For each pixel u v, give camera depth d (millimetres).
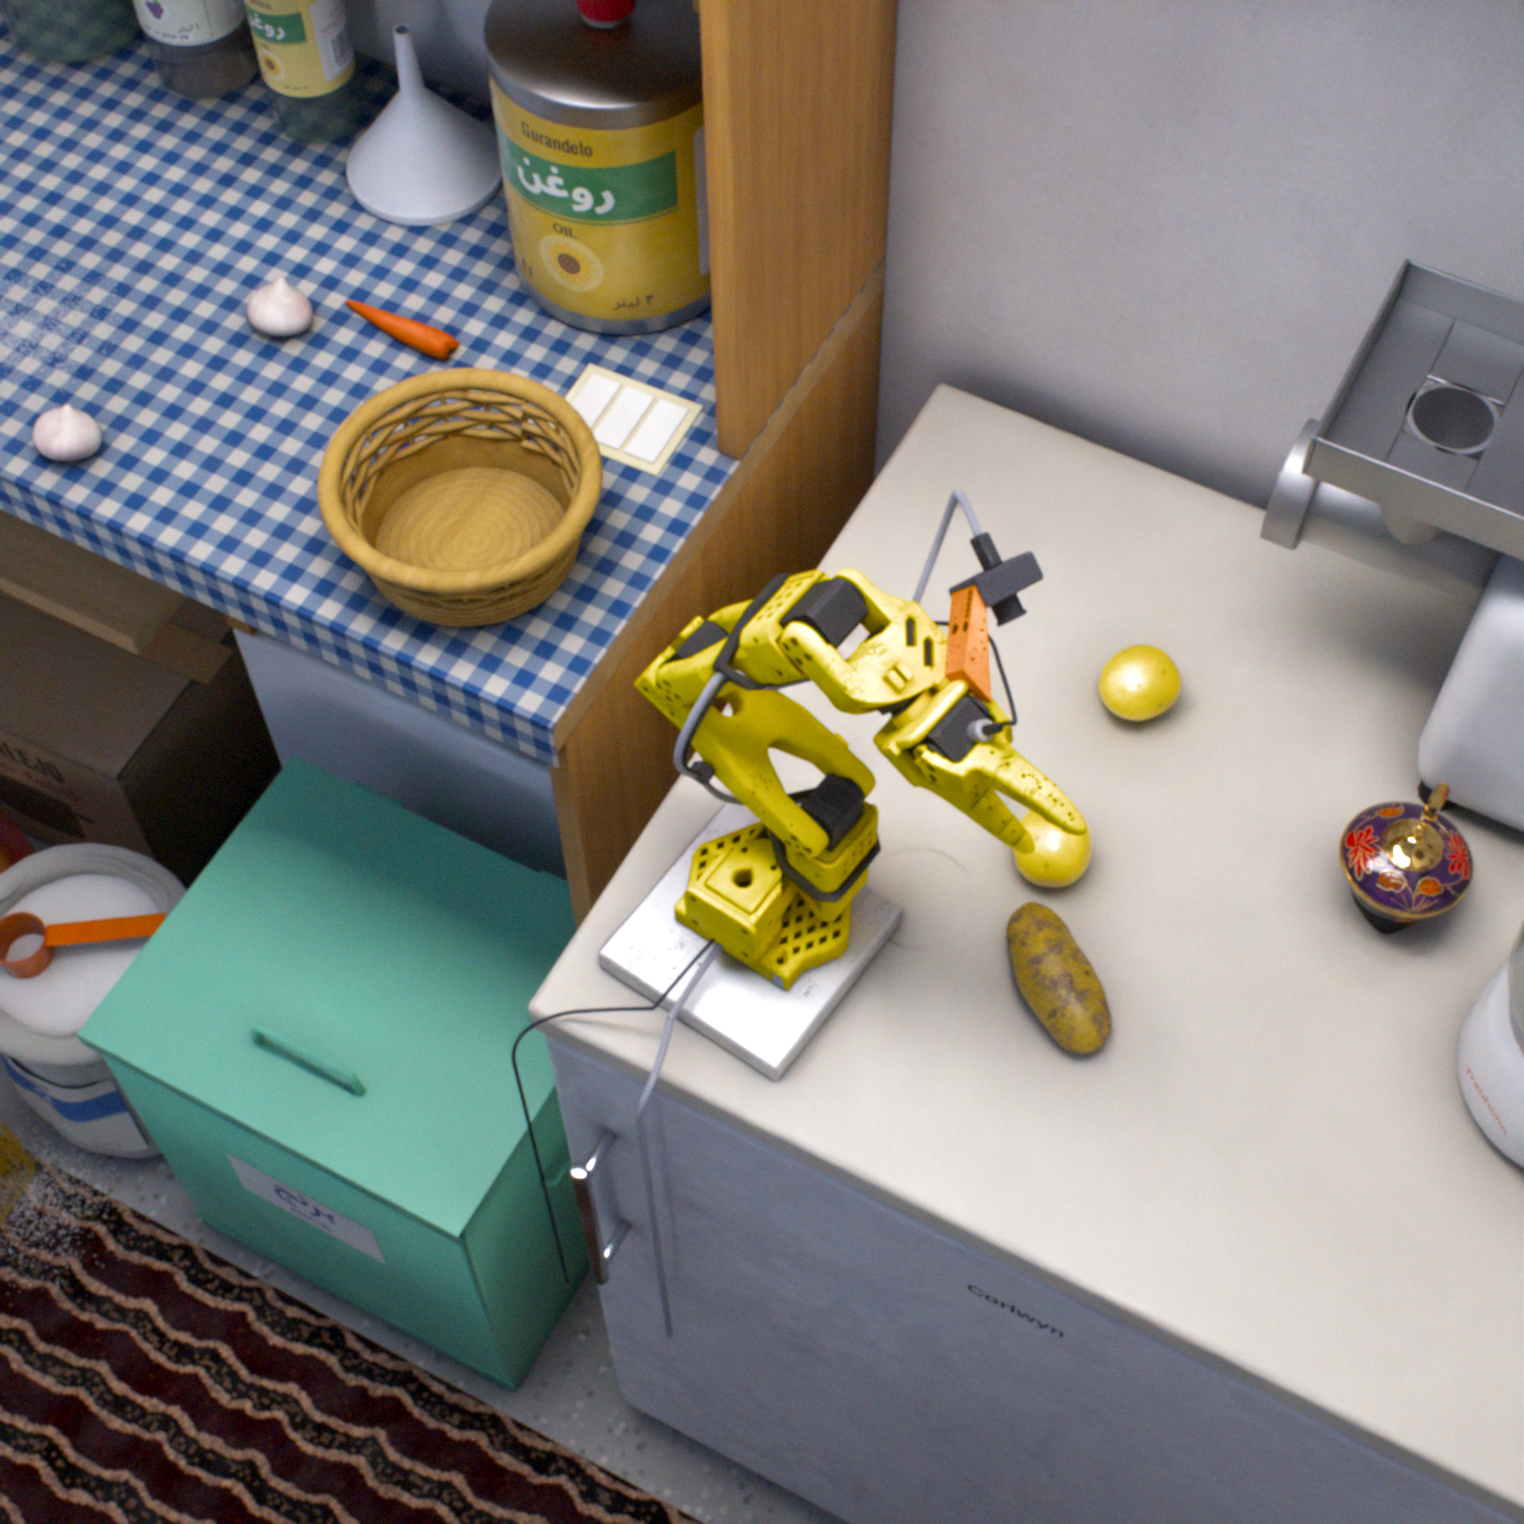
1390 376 1264
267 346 1514
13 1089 2214
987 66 1392
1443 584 1310
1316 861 1396
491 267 1556
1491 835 1408
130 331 1520
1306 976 1352
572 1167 1408
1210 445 1559
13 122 1630
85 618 1811
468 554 1412
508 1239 1831
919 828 1406
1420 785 1420
